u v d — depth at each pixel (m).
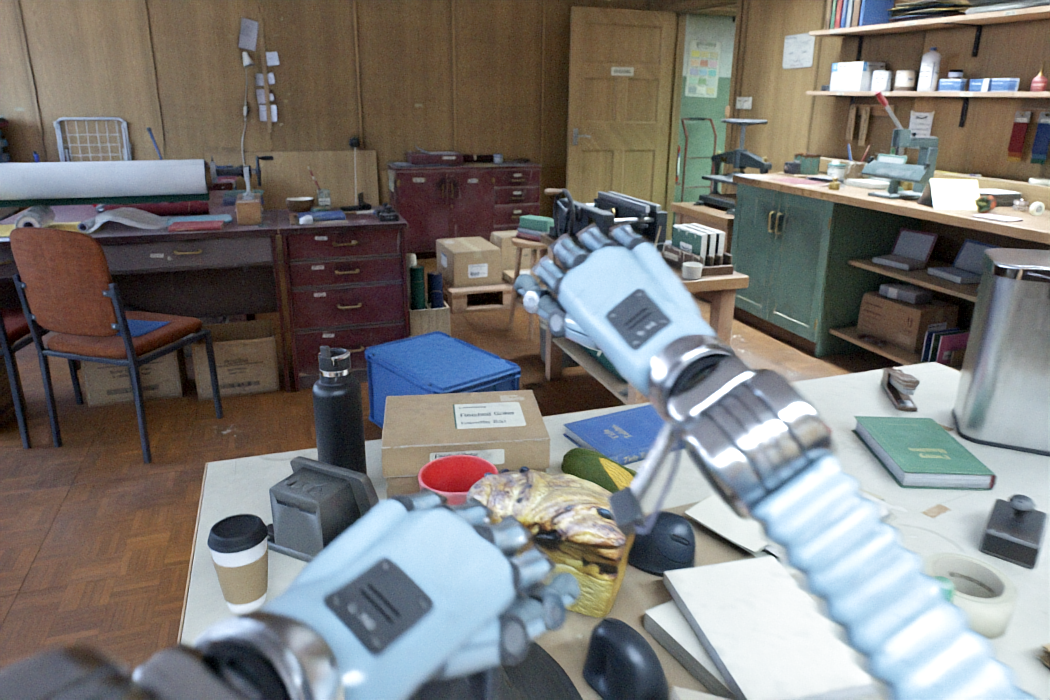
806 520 0.383
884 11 3.983
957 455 1.185
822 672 0.716
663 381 0.466
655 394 0.471
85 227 3.039
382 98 6.060
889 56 4.089
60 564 2.143
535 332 4.322
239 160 5.824
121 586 2.052
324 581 0.312
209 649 0.255
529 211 6.320
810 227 3.885
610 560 0.806
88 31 5.241
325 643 0.275
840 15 4.153
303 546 0.934
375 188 6.235
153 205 3.392
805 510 0.385
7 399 3.054
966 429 1.306
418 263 6.036
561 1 6.315
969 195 3.168
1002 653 0.799
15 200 3.099
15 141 5.289
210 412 3.182
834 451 0.402
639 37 6.130
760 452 0.394
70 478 2.621
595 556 0.812
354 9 5.776
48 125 5.329
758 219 4.303
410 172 5.879
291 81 5.790
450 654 0.317
